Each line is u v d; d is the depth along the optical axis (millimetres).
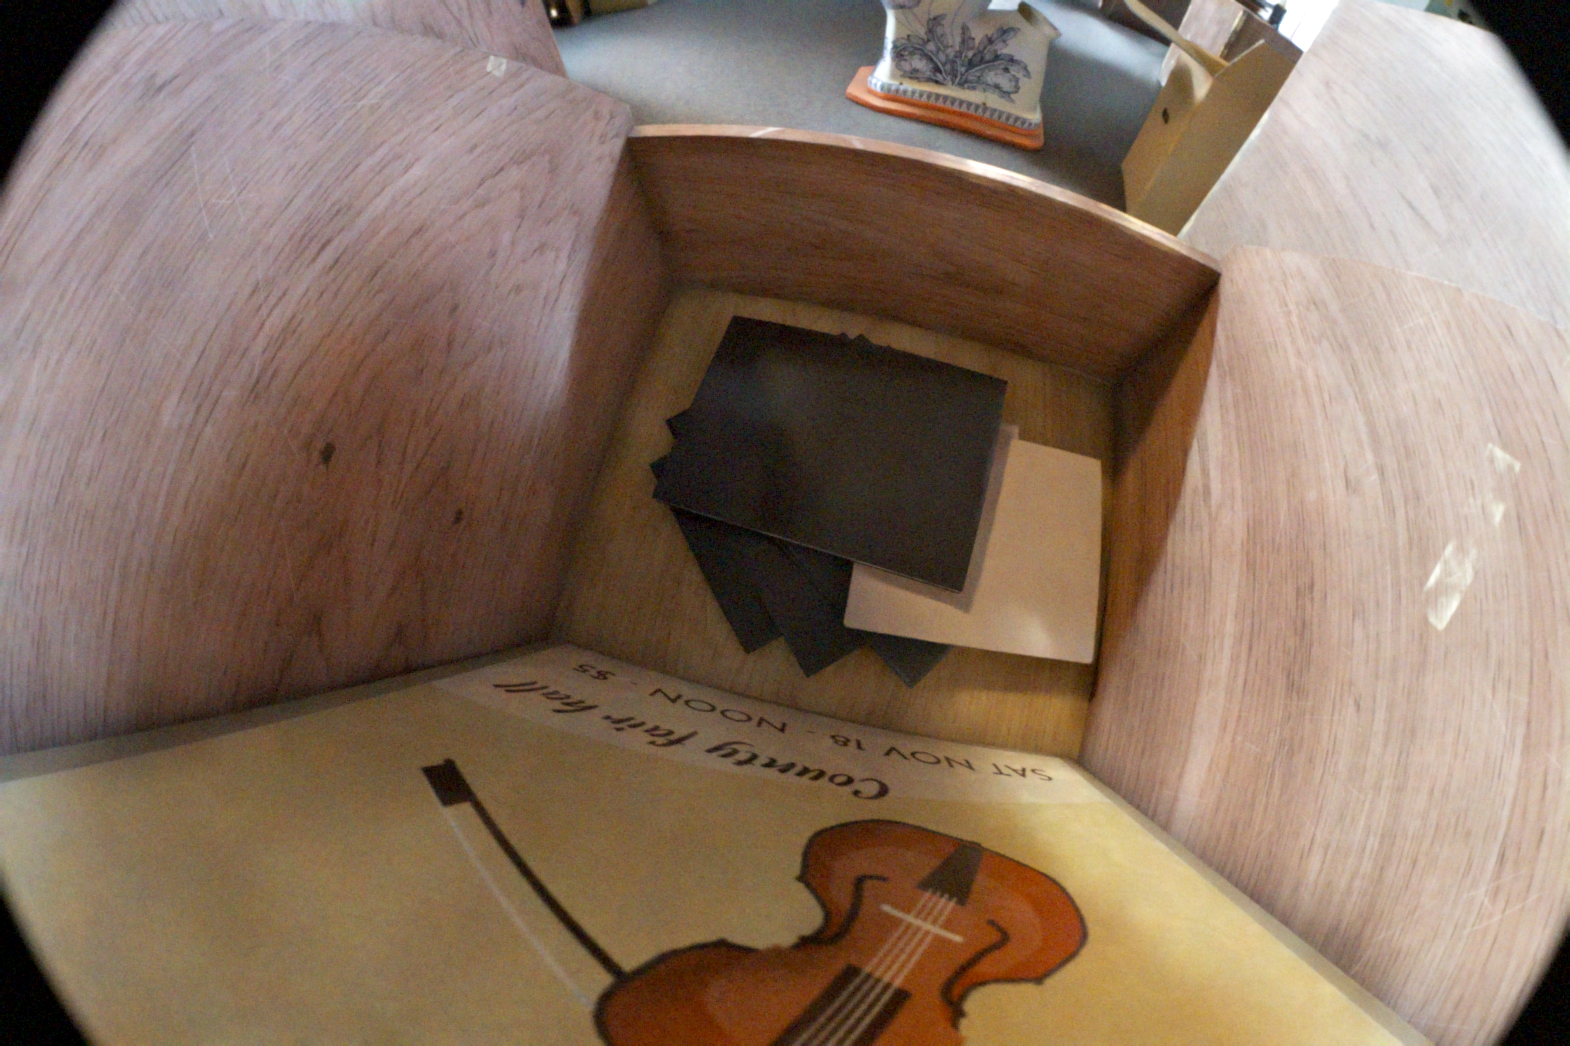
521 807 139
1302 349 164
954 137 987
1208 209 271
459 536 242
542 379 285
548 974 75
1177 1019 66
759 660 362
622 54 1187
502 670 257
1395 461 104
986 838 190
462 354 208
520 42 160
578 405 338
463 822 117
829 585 346
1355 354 124
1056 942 114
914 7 698
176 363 63
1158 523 307
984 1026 79
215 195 52
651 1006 75
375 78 85
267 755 91
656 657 364
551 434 314
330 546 152
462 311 197
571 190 241
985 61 805
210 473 87
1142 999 79
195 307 64
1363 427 123
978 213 280
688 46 1173
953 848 179
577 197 249
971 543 325
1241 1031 51
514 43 157
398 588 199
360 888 71
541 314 262
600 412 374
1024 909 134
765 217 334
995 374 412
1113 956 102
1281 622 170
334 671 159
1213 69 534
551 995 69
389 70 89
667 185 313
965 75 867
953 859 169
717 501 350
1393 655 95
